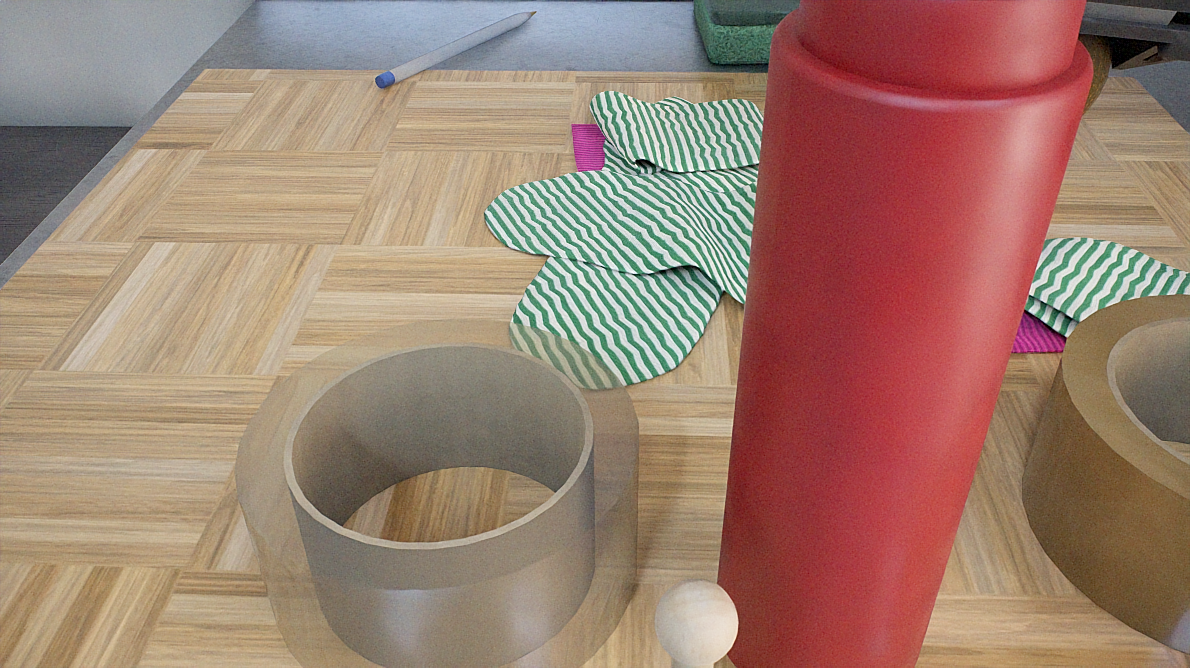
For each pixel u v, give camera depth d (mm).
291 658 269
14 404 354
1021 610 279
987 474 321
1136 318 305
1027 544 298
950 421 198
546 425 303
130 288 413
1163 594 261
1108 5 408
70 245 441
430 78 586
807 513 216
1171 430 329
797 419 205
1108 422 268
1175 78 580
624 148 477
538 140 519
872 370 190
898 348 186
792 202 183
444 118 542
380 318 394
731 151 483
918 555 222
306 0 706
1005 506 310
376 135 526
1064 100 163
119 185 485
